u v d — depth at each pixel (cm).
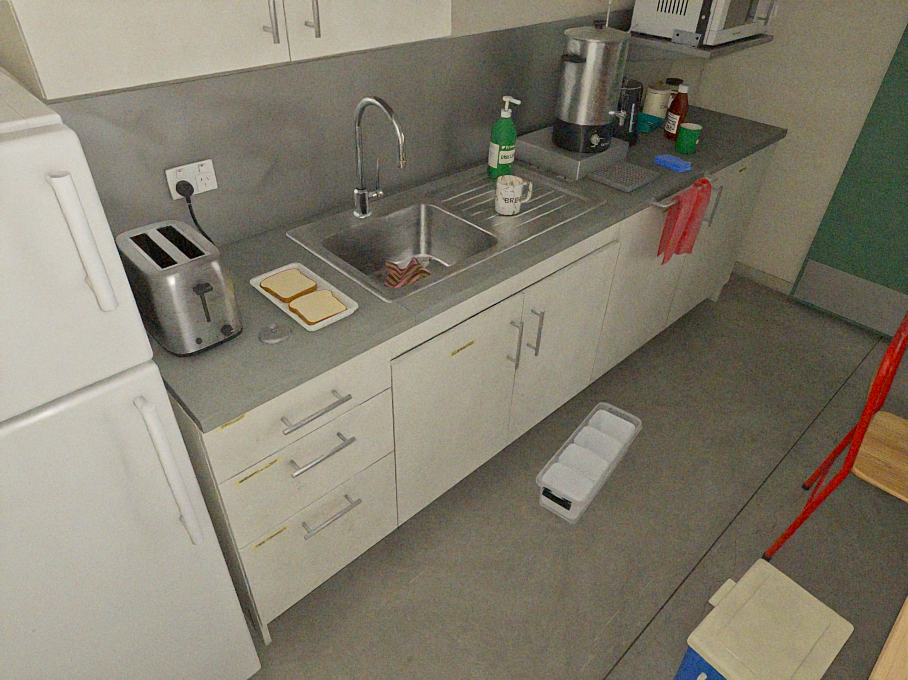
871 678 92.2
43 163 72.0
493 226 176.5
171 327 118.5
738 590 152.8
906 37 239.0
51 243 76.5
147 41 102.7
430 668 162.1
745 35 232.0
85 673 114.3
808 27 265.6
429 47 179.9
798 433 236.6
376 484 163.8
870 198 269.9
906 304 276.1
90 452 93.8
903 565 190.8
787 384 260.3
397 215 182.5
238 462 123.9
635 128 232.2
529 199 192.5
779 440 233.3
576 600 178.6
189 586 123.3
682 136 225.4
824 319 301.2
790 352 278.6
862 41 253.7
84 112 126.1
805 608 148.9
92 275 76.2
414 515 201.1
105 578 107.2
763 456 226.4
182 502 103.6
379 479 163.7
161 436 94.3
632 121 228.9
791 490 213.8
